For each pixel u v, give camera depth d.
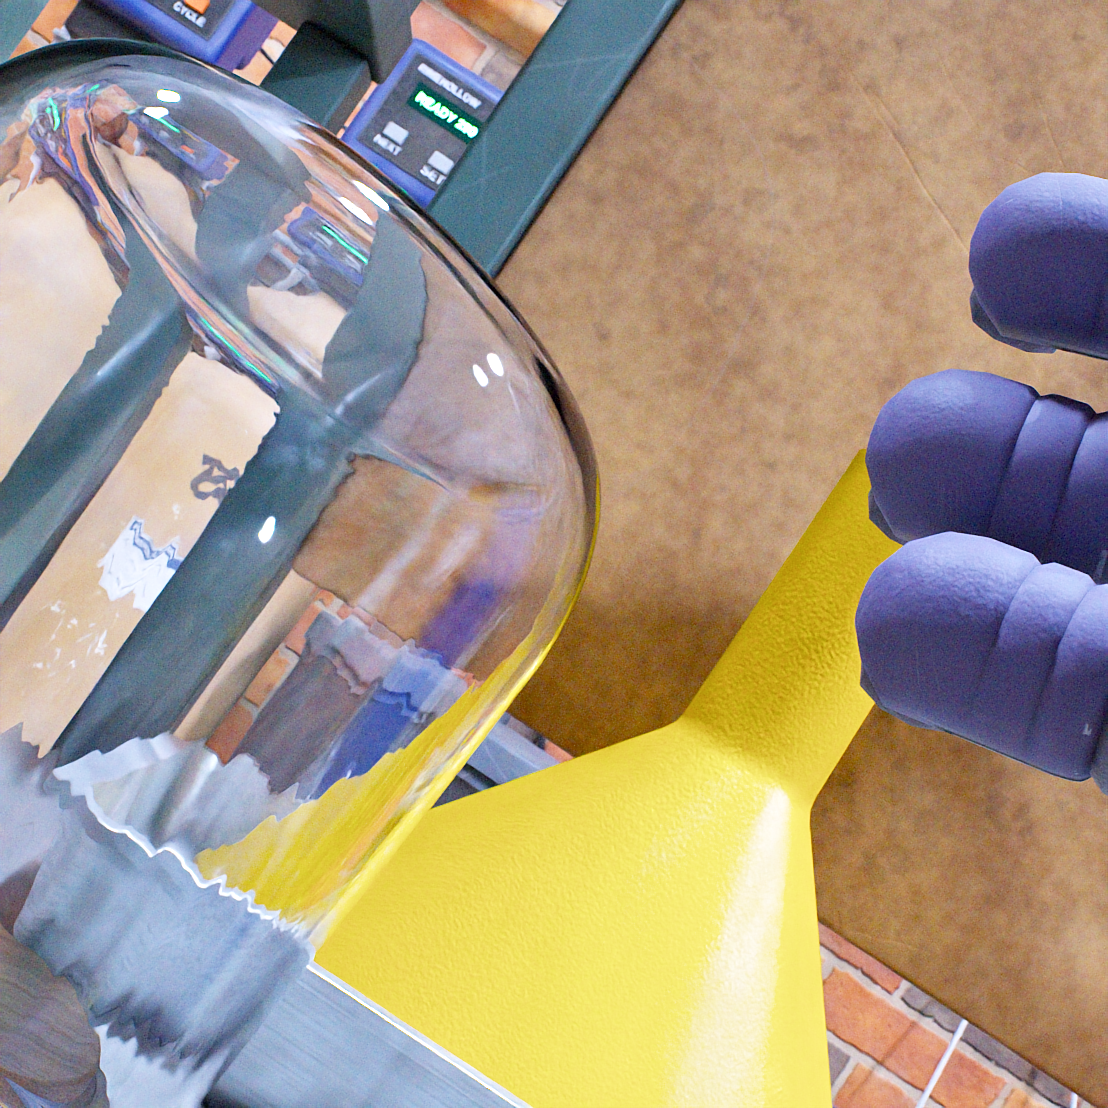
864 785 0.742
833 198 0.758
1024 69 0.764
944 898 0.739
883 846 0.740
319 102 0.730
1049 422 0.187
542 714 0.741
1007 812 0.742
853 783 0.742
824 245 0.757
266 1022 0.437
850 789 0.741
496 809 0.571
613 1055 0.516
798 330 0.754
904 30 0.764
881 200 0.758
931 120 0.761
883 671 0.178
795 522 0.748
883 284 0.756
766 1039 0.544
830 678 0.582
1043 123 0.762
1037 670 0.171
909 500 0.190
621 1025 0.522
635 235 0.755
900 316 0.755
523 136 0.749
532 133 0.749
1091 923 0.740
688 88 0.760
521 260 0.754
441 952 0.526
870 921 0.738
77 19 2.451
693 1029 0.530
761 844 0.568
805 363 0.753
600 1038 0.518
